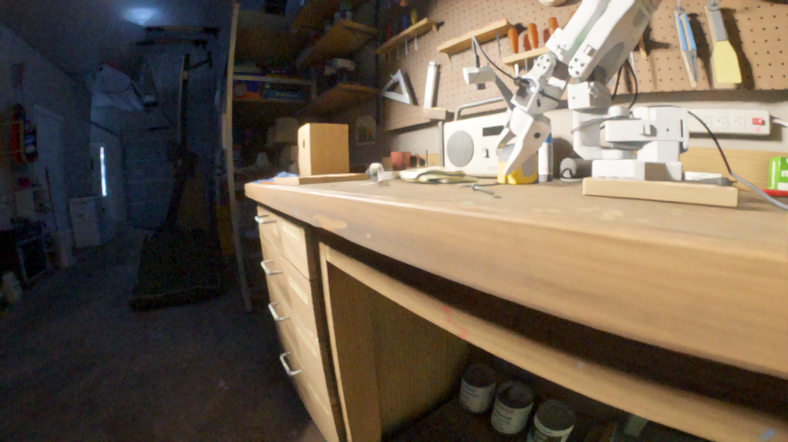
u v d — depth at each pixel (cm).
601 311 9.2
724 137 32.4
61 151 247.6
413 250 18.8
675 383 8.7
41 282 149.7
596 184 19.9
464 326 22.0
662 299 7.1
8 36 97.0
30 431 33.2
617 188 18.5
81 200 280.6
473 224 14.5
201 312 162.1
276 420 83.5
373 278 33.4
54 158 229.0
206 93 536.5
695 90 34.0
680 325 6.4
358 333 51.4
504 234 13.0
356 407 52.8
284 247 61.9
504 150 39.1
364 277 35.3
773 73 19.1
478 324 20.7
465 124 63.9
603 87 22.9
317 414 68.1
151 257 195.5
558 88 29.4
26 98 148.1
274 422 82.3
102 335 108.8
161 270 186.6
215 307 171.7
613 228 9.1
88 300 144.5
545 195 22.0
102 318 126.5
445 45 81.4
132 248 310.0
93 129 420.0
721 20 23.5
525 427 59.8
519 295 12.4
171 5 202.7
